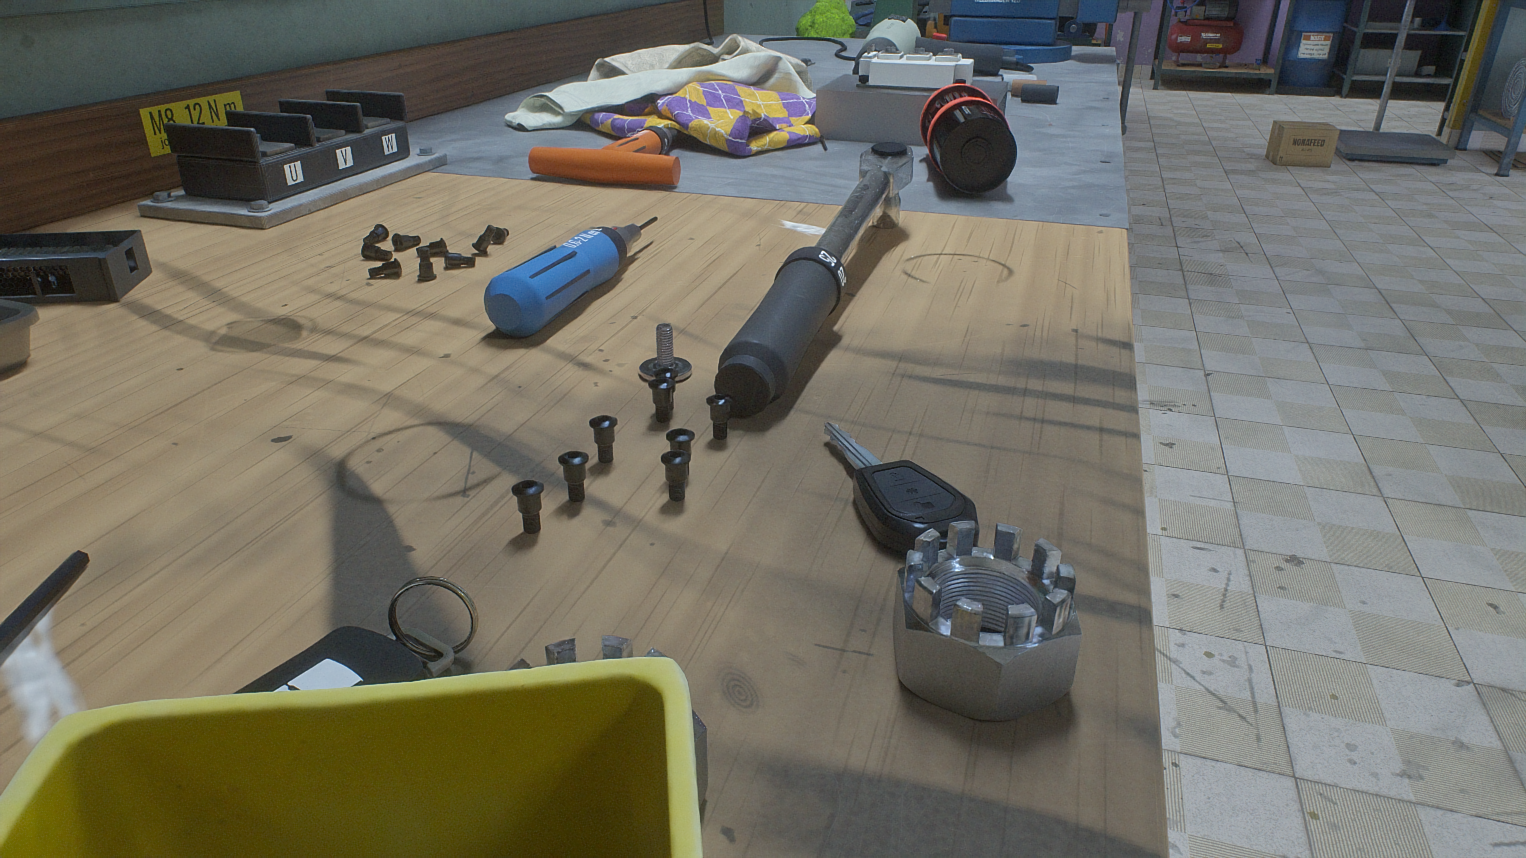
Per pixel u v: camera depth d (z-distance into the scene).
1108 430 0.411
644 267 0.605
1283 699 1.562
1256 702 1.556
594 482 0.372
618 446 0.398
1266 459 2.266
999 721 0.261
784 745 0.253
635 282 0.580
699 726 0.228
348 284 0.575
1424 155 5.017
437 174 0.828
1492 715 1.532
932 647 0.259
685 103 0.936
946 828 0.230
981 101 0.779
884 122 0.944
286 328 0.512
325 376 0.458
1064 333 0.509
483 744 0.145
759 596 0.309
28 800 0.125
